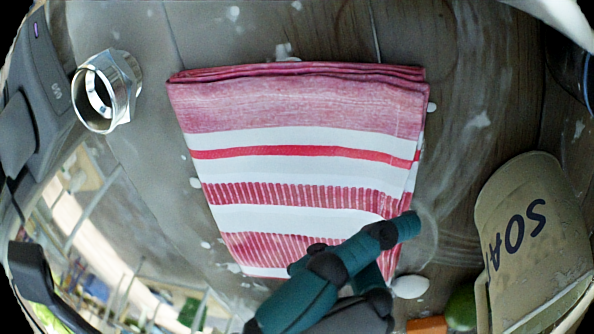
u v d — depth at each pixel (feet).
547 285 0.322
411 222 0.430
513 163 0.584
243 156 0.700
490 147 0.608
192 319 6.128
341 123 0.601
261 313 0.334
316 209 0.773
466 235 0.808
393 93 0.501
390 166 0.639
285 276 0.996
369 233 0.408
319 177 0.705
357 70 0.507
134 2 0.506
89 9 0.507
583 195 0.608
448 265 0.916
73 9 0.496
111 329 18.349
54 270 20.240
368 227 0.424
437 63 0.519
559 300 0.420
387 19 0.486
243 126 0.634
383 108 0.548
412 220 0.433
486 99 0.538
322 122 0.611
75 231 3.439
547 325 0.404
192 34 0.559
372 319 0.337
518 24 0.404
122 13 0.525
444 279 0.977
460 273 0.943
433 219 0.784
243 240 0.901
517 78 0.484
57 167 1.549
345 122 0.596
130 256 7.880
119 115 0.564
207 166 0.721
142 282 7.049
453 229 0.799
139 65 0.619
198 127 0.641
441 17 0.456
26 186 1.160
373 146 0.621
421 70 0.503
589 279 0.271
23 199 1.101
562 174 0.487
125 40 0.575
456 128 0.600
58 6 2.796
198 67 0.609
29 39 0.620
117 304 14.498
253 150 0.684
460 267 0.918
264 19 0.524
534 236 0.422
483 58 0.484
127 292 6.478
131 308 13.504
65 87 0.958
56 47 3.458
